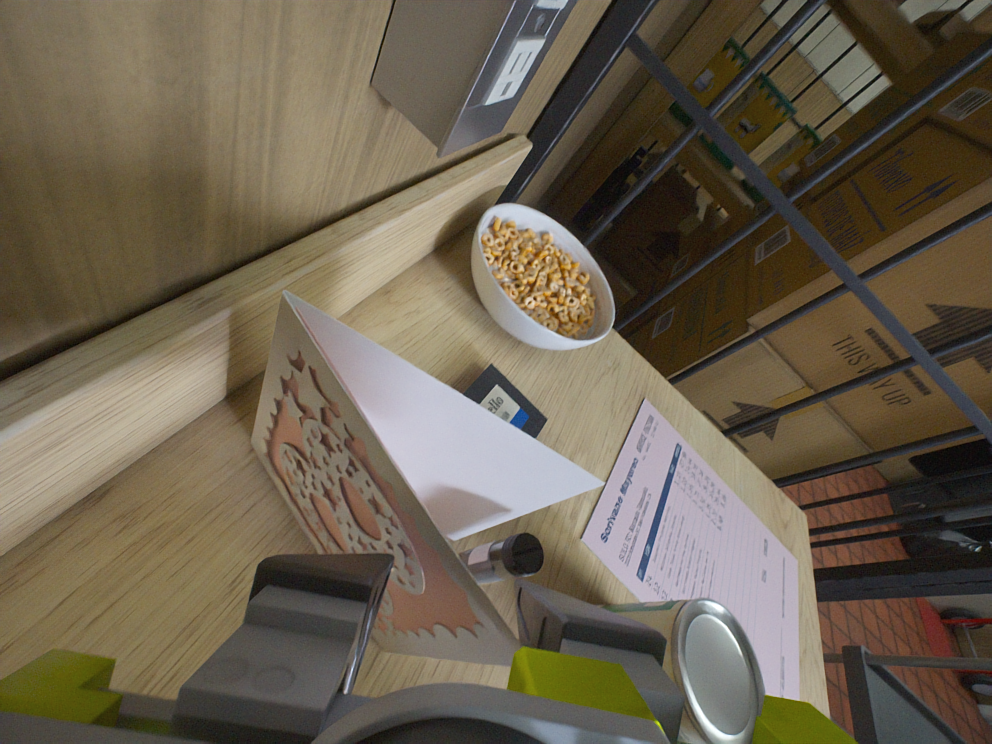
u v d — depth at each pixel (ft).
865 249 1.757
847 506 9.200
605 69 1.329
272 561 0.304
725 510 1.517
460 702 0.191
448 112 0.572
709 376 2.374
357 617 0.278
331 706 0.231
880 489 2.512
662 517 1.313
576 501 1.158
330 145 0.630
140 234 0.465
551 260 1.384
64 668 0.244
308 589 0.297
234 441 0.775
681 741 0.730
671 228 4.517
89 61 0.313
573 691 0.222
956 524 2.101
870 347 1.960
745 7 3.100
